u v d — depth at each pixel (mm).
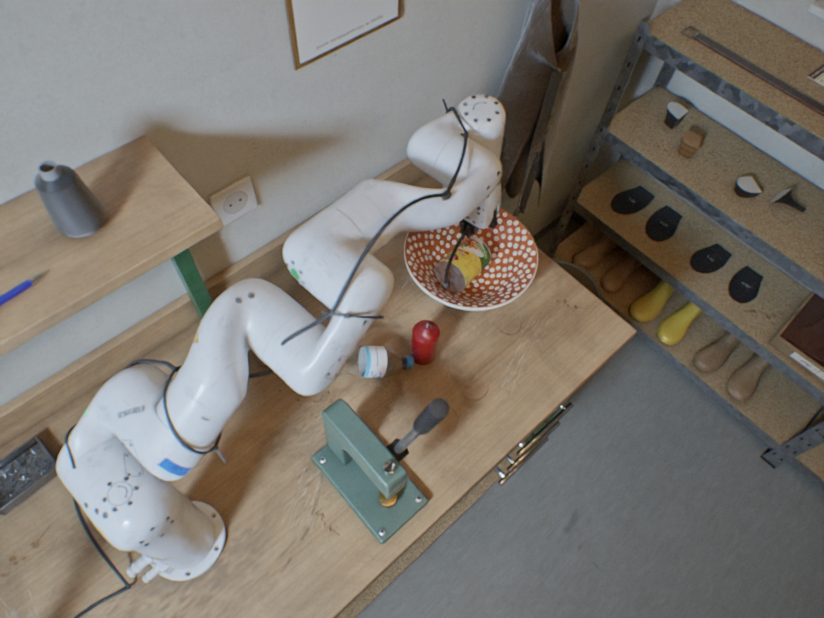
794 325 1819
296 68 992
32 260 759
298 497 1074
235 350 741
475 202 843
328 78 1067
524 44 1271
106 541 1021
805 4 1507
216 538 1022
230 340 735
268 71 965
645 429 2130
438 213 809
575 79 1756
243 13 865
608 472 2044
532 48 1263
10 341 706
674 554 1919
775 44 1532
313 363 729
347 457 1062
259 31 903
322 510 1064
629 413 2158
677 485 2033
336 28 993
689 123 1838
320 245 726
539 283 1337
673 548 1928
